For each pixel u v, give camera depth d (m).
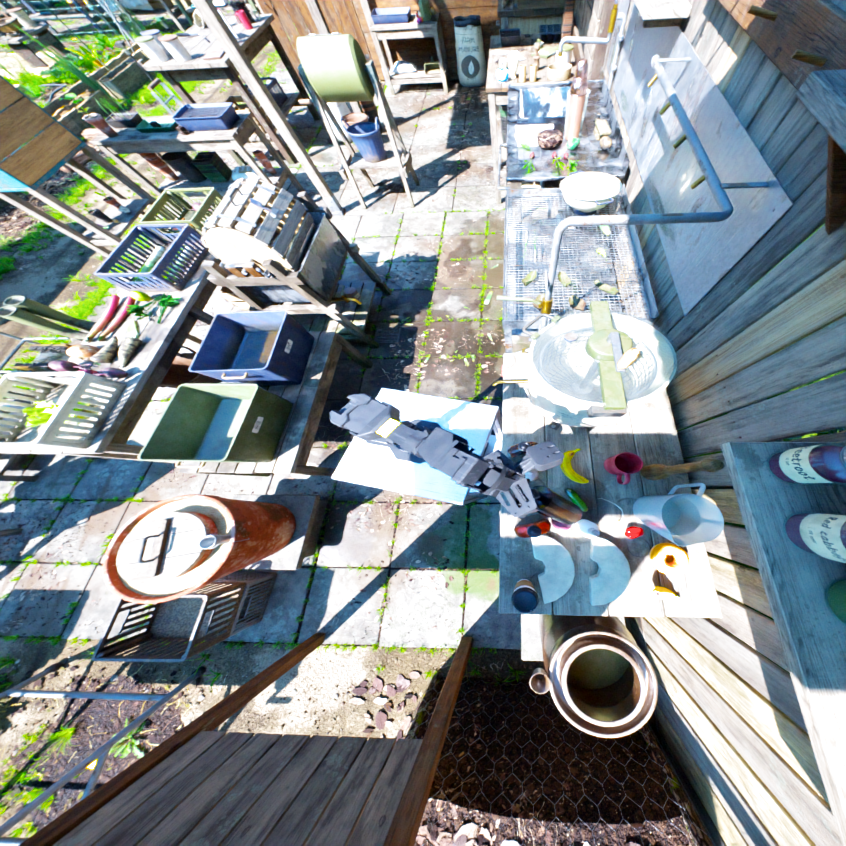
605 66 1.663
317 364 1.471
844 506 0.407
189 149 2.190
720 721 0.736
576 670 0.864
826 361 0.480
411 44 3.458
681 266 0.888
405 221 2.580
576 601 0.701
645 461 0.836
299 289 1.414
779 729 0.569
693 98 0.825
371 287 2.039
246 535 1.075
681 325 0.903
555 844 0.690
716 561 0.747
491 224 2.522
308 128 3.353
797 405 0.531
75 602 1.426
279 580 1.440
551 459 0.379
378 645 1.321
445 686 0.985
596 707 0.737
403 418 0.974
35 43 3.865
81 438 1.054
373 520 1.543
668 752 0.993
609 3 1.489
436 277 2.283
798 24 0.499
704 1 0.789
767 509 0.409
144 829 0.577
